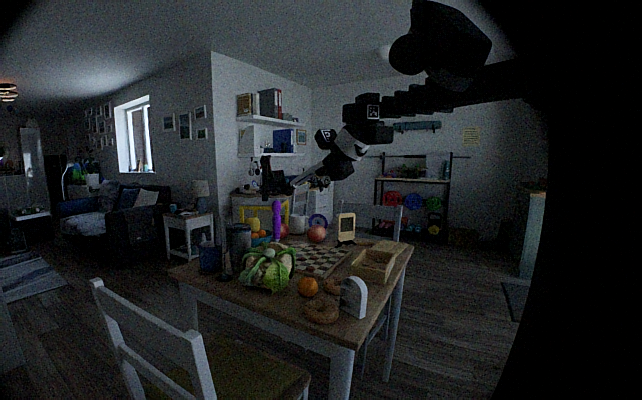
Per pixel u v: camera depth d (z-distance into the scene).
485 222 3.294
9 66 2.429
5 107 4.110
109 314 0.632
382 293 0.776
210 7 1.886
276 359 0.925
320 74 3.672
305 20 2.127
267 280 0.766
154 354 1.585
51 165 5.748
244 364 0.834
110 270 2.883
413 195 3.643
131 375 0.724
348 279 0.699
